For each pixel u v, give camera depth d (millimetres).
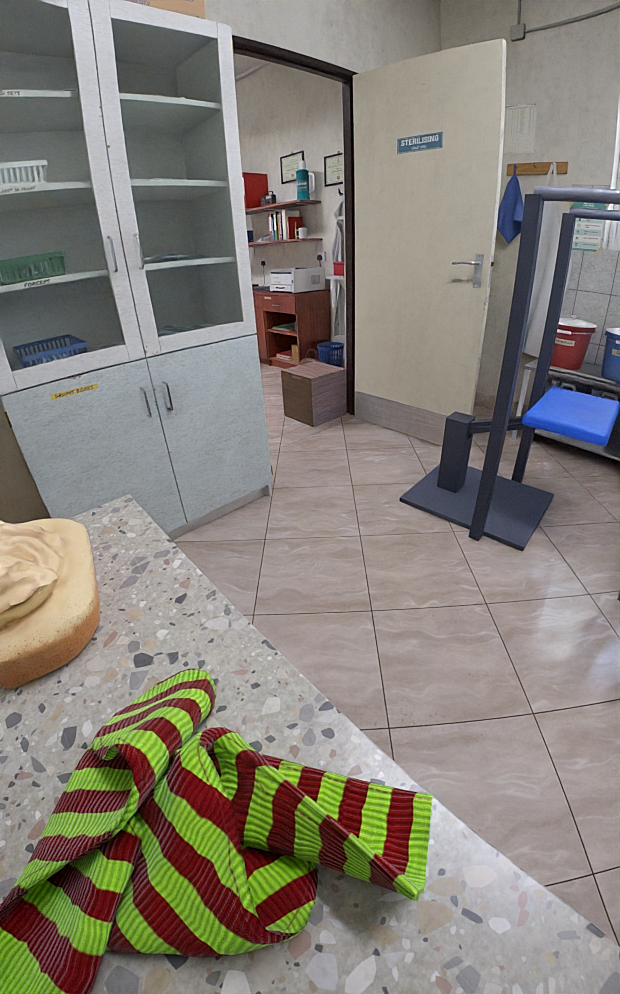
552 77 1696
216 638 210
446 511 1760
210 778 122
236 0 1231
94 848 103
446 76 1452
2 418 1357
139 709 163
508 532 1616
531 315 2421
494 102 1388
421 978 90
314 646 1218
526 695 1035
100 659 198
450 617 1291
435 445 2385
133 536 288
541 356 1630
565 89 1686
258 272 4265
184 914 95
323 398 2629
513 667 1116
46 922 95
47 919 96
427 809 132
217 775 123
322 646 1217
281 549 1619
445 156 1642
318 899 112
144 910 97
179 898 99
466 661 1145
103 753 132
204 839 111
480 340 1933
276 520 1790
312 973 92
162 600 234
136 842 111
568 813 761
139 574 254
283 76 2927
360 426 2658
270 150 3412
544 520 1716
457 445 1768
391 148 1792
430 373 2213
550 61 1655
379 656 1178
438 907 107
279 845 115
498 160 1502
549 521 1708
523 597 1345
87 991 80
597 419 1288
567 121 1769
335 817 133
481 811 794
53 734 161
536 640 1189
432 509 1777
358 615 1317
